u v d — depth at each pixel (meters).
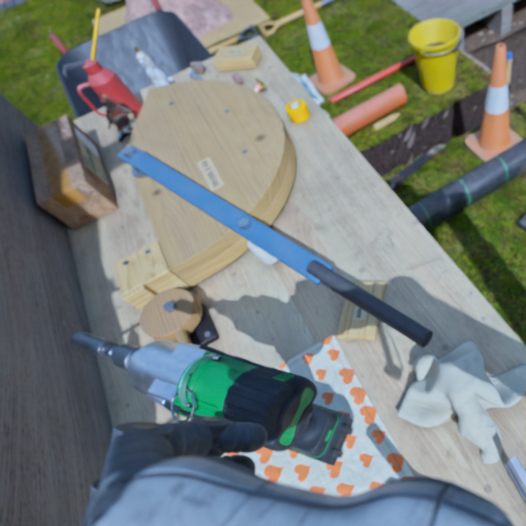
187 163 0.734
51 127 0.818
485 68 2.386
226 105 0.801
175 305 0.607
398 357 0.579
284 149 0.724
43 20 3.248
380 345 0.591
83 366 0.601
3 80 2.873
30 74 2.875
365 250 0.674
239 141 0.745
